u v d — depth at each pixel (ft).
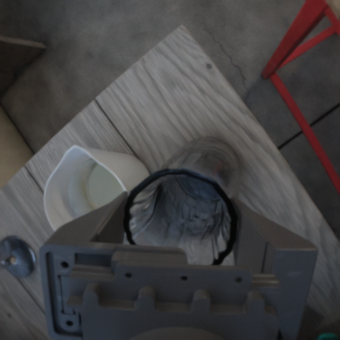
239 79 3.452
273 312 0.357
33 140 4.145
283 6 3.196
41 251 0.403
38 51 3.805
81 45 3.765
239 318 0.354
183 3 3.420
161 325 0.359
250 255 0.509
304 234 1.199
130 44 3.637
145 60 1.210
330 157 3.385
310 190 3.499
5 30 3.951
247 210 0.571
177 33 1.165
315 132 3.374
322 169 3.428
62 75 3.889
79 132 1.322
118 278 0.366
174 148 1.250
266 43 3.314
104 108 1.281
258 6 3.254
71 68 3.847
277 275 0.425
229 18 3.347
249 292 0.365
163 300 0.371
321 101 3.299
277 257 0.419
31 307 1.569
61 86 3.918
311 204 1.173
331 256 1.190
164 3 3.464
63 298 0.418
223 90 1.169
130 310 0.355
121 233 0.609
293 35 1.561
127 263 0.366
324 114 3.335
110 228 0.517
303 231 1.198
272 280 0.377
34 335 1.607
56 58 3.865
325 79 3.246
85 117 1.304
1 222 1.505
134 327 0.361
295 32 1.502
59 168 0.987
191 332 0.351
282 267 0.422
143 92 1.235
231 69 3.450
